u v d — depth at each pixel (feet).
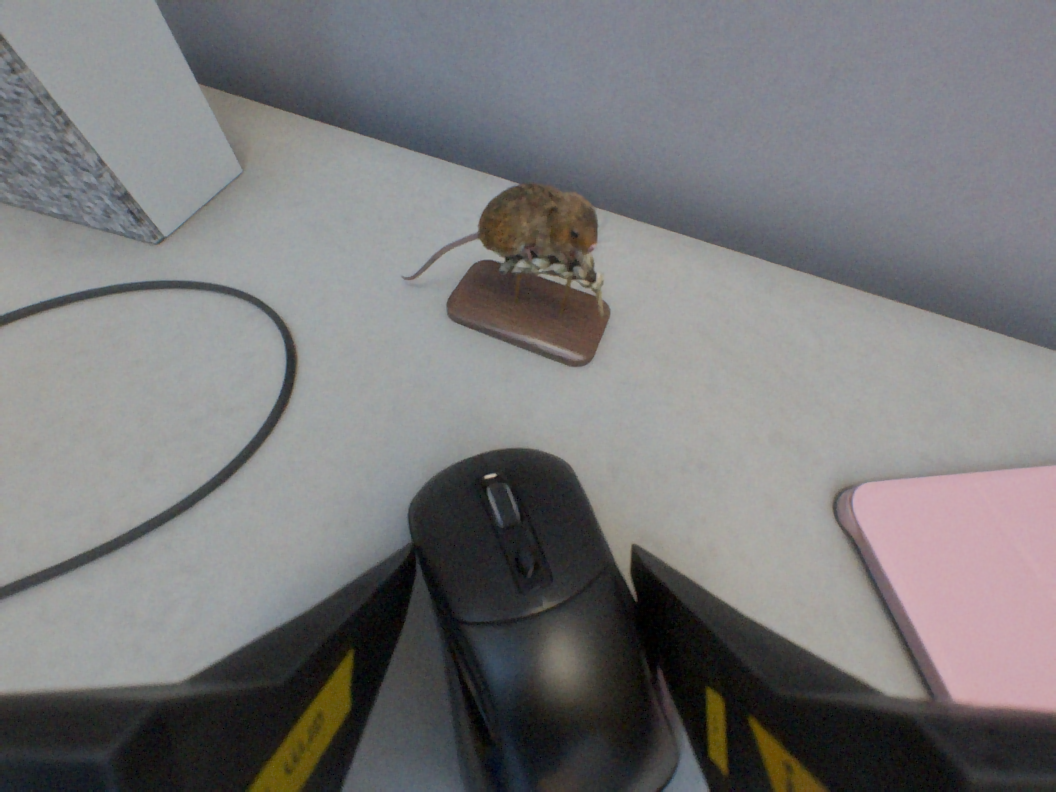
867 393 0.605
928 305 0.753
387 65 0.800
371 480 0.490
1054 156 0.543
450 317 0.625
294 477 0.486
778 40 0.560
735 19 0.560
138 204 0.627
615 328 0.641
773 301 0.695
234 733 0.176
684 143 0.703
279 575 0.431
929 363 0.644
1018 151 0.552
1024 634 0.418
